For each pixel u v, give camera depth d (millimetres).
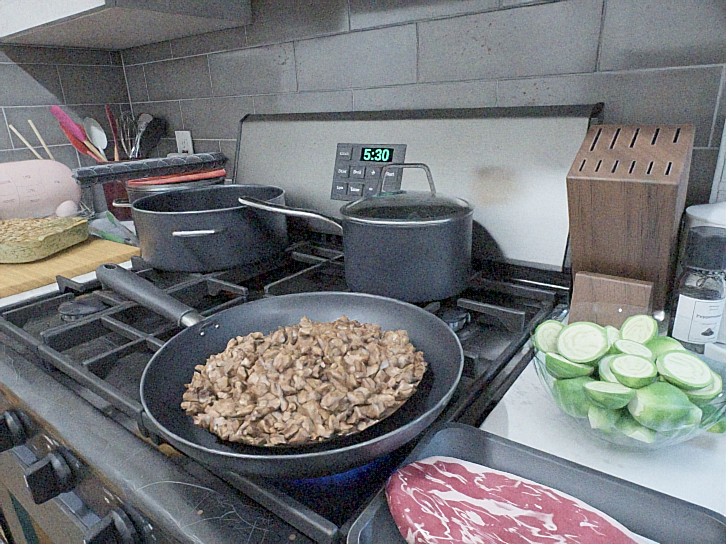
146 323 727
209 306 779
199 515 361
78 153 1374
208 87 1231
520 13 741
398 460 428
